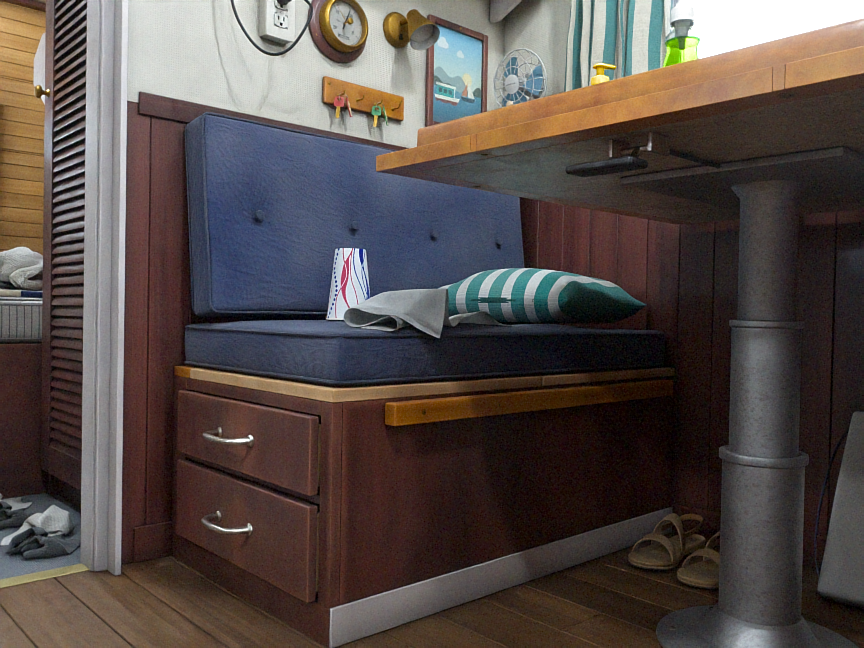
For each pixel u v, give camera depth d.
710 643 1.138
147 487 1.513
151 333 1.511
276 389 1.245
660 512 1.740
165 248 1.526
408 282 1.783
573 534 1.531
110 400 1.440
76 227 1.810
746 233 1.145
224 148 1.503
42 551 1.498
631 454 1.665
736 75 0.743
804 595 1.387
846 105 0.759
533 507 1.445
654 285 1.819
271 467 1.221
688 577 1.419
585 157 1.031
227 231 1.492
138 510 1.501
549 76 2.057
